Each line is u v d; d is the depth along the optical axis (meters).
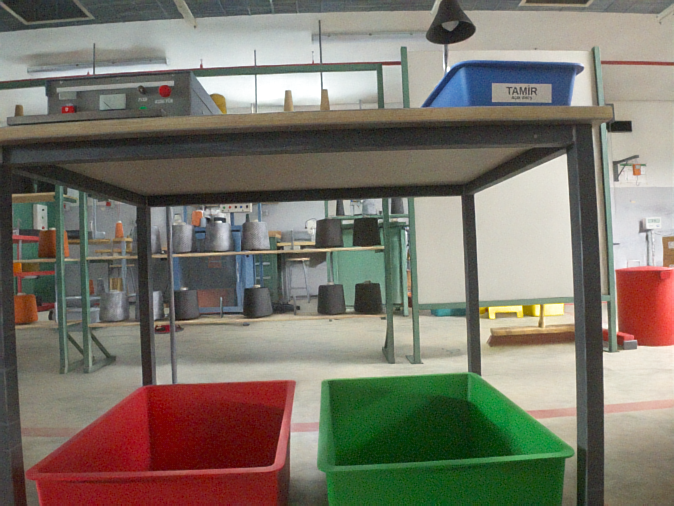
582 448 0.656
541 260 2.225
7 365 0.639
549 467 0.639
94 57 4.028
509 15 3.847
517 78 0.677
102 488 0.625
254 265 4.190
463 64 0.663
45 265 5.523
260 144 0.648
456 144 0.653
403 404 1.097
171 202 1.202
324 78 5.163
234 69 2.246
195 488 0.633
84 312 2.207
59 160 0.643
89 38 3.936
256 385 1.098
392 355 2.229
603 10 3.065
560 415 1.401
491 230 2.223
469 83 0.673
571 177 0.670
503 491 0.639
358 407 1.095
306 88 5.451
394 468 0.622
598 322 0.648
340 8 3.010
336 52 4.504
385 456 1.087
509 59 2.243
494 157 0.881
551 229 2.229
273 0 2.879
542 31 4.141
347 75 5.100
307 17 3.807
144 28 3.837
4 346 0.636
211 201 1.204
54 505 0.622
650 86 5.587
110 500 0.626
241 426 1.089
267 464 1.086
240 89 5.388
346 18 3.848
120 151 0.644
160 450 1.075
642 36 4.221
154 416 1.080
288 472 0.994
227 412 1.090
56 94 0.745
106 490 0.626
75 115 0.630
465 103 0.685
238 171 0.931
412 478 0.635
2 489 0.629
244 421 1.091
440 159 0.886
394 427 1.093
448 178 1.113
